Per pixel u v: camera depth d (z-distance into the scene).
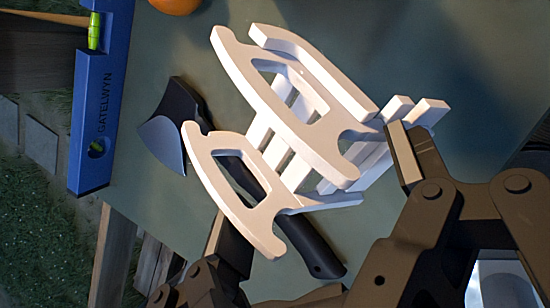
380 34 0.274
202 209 0.418
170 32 0.365
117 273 0.773
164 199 0.443
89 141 0.412
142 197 0.461
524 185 0.075
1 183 3.247
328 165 0.103
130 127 0.433
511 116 0.250
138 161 0.445
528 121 0.247
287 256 0.380
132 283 2.617
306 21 0.297
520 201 0.074
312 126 0.112
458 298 0.087
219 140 0.169
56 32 0.356
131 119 0.428
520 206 0.074
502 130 0.255
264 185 0.166
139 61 0.396
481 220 0.082
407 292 0.072
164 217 0.453
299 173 0.158
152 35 0.377
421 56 0.266
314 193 0.171
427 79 0.268
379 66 0.281
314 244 0.335
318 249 0.335
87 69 0.363
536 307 0.604
